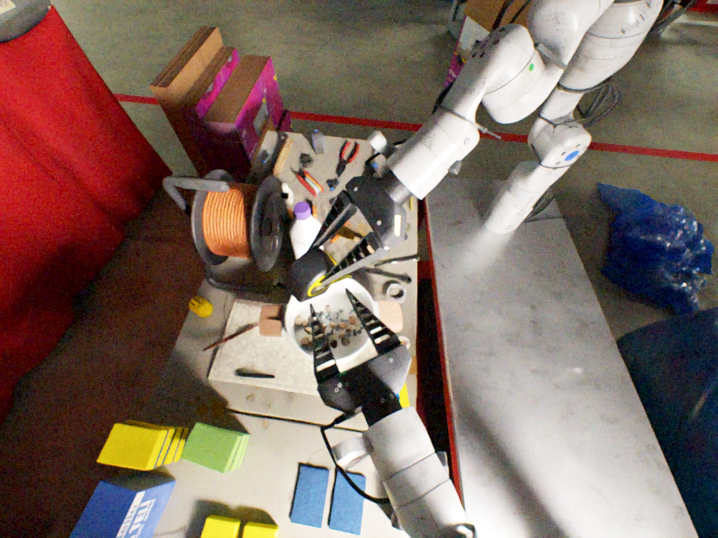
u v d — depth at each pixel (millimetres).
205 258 675
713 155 2231
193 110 1295
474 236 860
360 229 904
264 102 1610
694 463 830
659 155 2218
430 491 293
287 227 903
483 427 607
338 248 867
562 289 776
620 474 571
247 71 1554
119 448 503
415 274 827
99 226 1497
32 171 1153
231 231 638
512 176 739
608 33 437
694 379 860
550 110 599
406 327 747
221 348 705
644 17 414
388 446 321
